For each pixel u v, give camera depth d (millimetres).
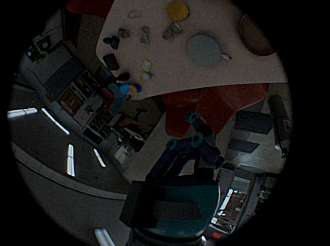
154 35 302
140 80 631
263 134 786
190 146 74
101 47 508
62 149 2436
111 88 1760
